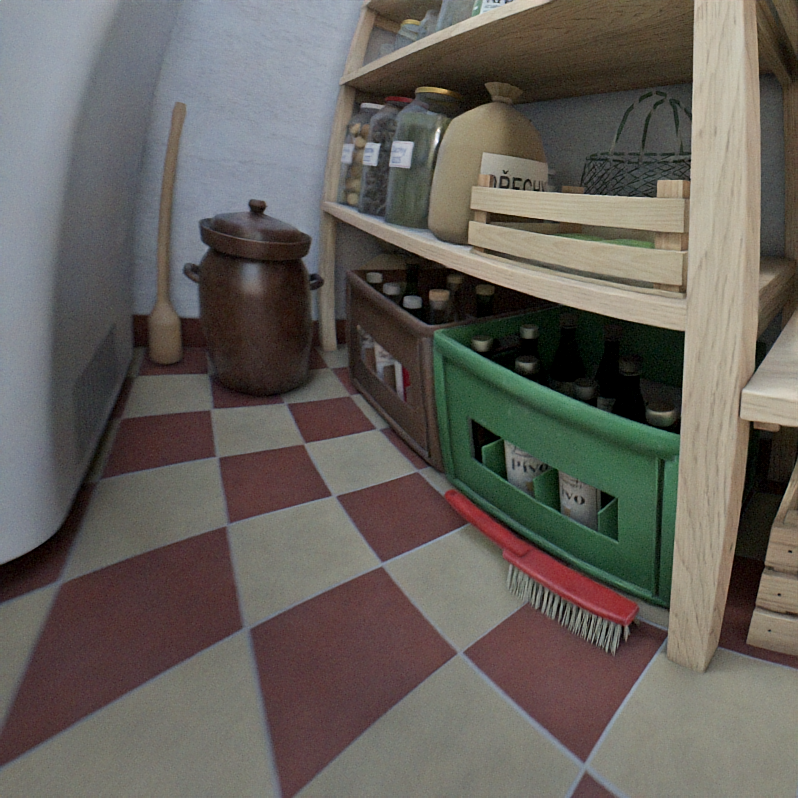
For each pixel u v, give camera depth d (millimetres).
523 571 202
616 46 567
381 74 716
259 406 314
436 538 239
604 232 569
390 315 483
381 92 864
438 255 431
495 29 512
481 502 321
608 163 764
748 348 222
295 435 303
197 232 421
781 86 642
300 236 565
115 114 173
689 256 241
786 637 135
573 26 503
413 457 389
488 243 411
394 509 260
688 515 184
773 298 393
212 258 363
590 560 248
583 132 813
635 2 439
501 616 153
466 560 219
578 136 817
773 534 190
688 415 210
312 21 741
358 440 373
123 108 194
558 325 644
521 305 722
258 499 155
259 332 378
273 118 641
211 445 177
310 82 738
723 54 265
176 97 406
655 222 323
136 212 292
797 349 268
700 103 264
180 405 195
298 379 435
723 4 275
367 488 276
